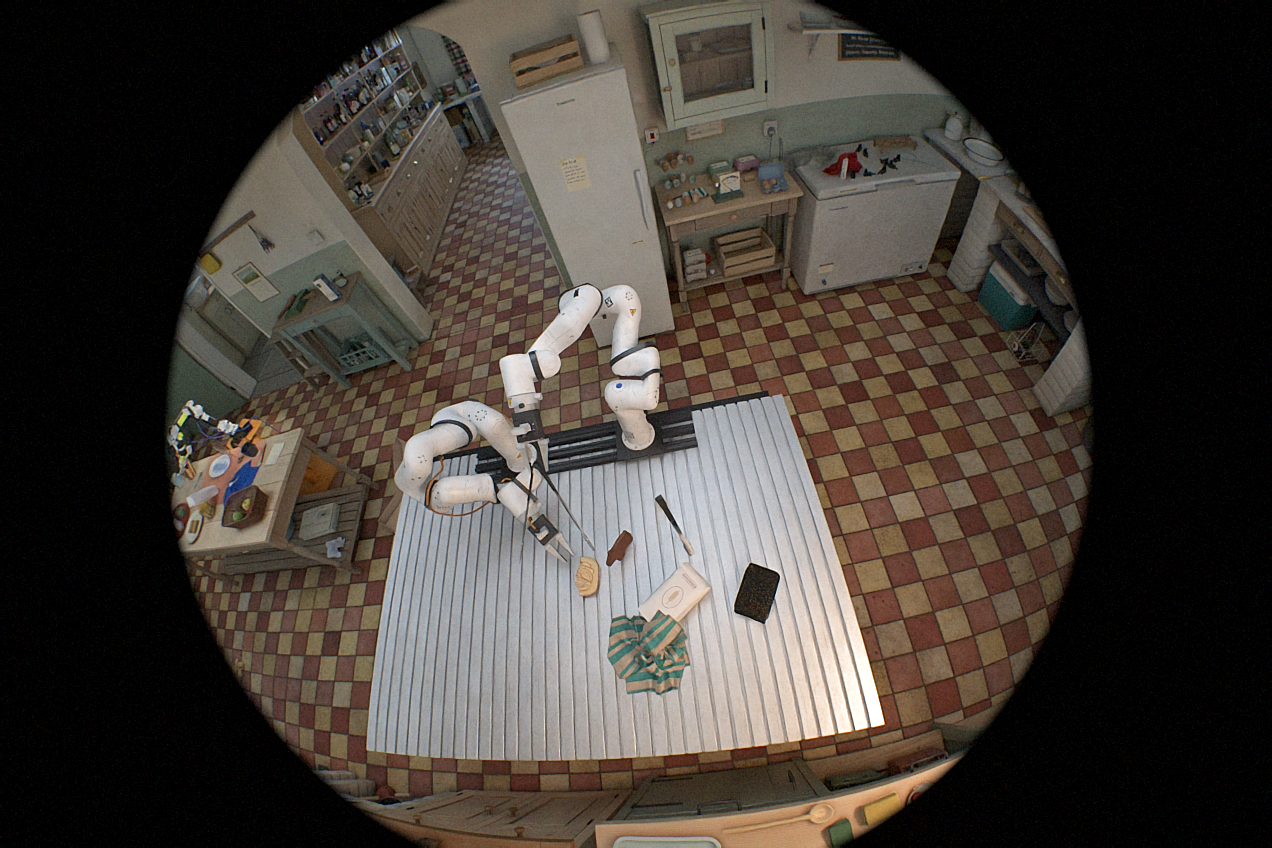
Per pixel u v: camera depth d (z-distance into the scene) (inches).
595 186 81.57
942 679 63.16
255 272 110.40
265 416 147.98
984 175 80.43
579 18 61.69
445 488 44.42
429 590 55.78
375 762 75.11
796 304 115.66
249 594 104.99
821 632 42.92
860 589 74.72
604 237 91.76
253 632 97.91
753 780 53.21
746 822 36.27
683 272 122.56
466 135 248.48
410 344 142.75
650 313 112.32
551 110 68.34
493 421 51.83
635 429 54.95
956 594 69.68
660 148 99.36
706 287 127.22
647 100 89.34
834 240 99.73
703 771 64.97
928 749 53.87
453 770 72.36
